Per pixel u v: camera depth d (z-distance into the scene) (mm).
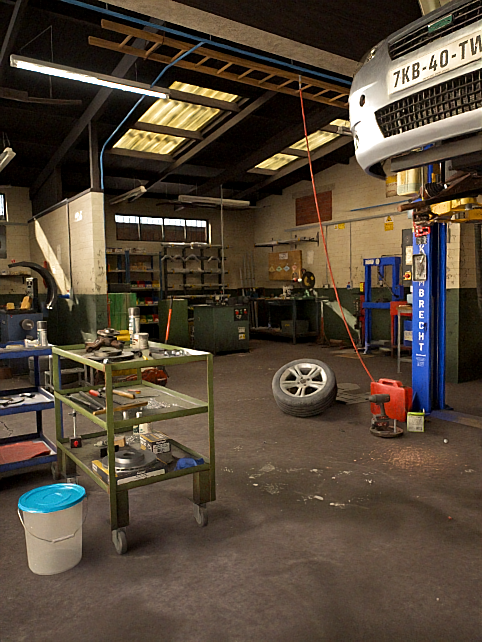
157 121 7341
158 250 10825
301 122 7583
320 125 7165
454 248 5939
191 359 2432
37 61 4639
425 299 4571
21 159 8219
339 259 9899
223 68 5139
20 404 3261
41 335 3149
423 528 2496
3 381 6707
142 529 2538
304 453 3629
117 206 10277
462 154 2365
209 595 1988
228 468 3359
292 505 2780
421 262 4555
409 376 6522
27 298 7348
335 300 10051
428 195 3180
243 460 3507
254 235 12172
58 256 7790
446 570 2131
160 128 7395
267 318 11928
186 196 9515
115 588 2046
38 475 3301
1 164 6918
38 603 1960
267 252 11787
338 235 9886
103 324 6559
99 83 4992
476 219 4506
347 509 2719
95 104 6173
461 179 3106
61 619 1863
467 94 2173
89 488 3070
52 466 3207
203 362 8041
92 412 2530
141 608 1916
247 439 3982
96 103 6142
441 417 4494
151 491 3006
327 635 1751
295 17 4188
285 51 4631
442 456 3517
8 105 6261
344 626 1795
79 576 2137
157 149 8382
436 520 2577
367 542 2370
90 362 2343
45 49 5355
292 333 10252
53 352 2897
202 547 2352
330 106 6985
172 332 9089
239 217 11939
